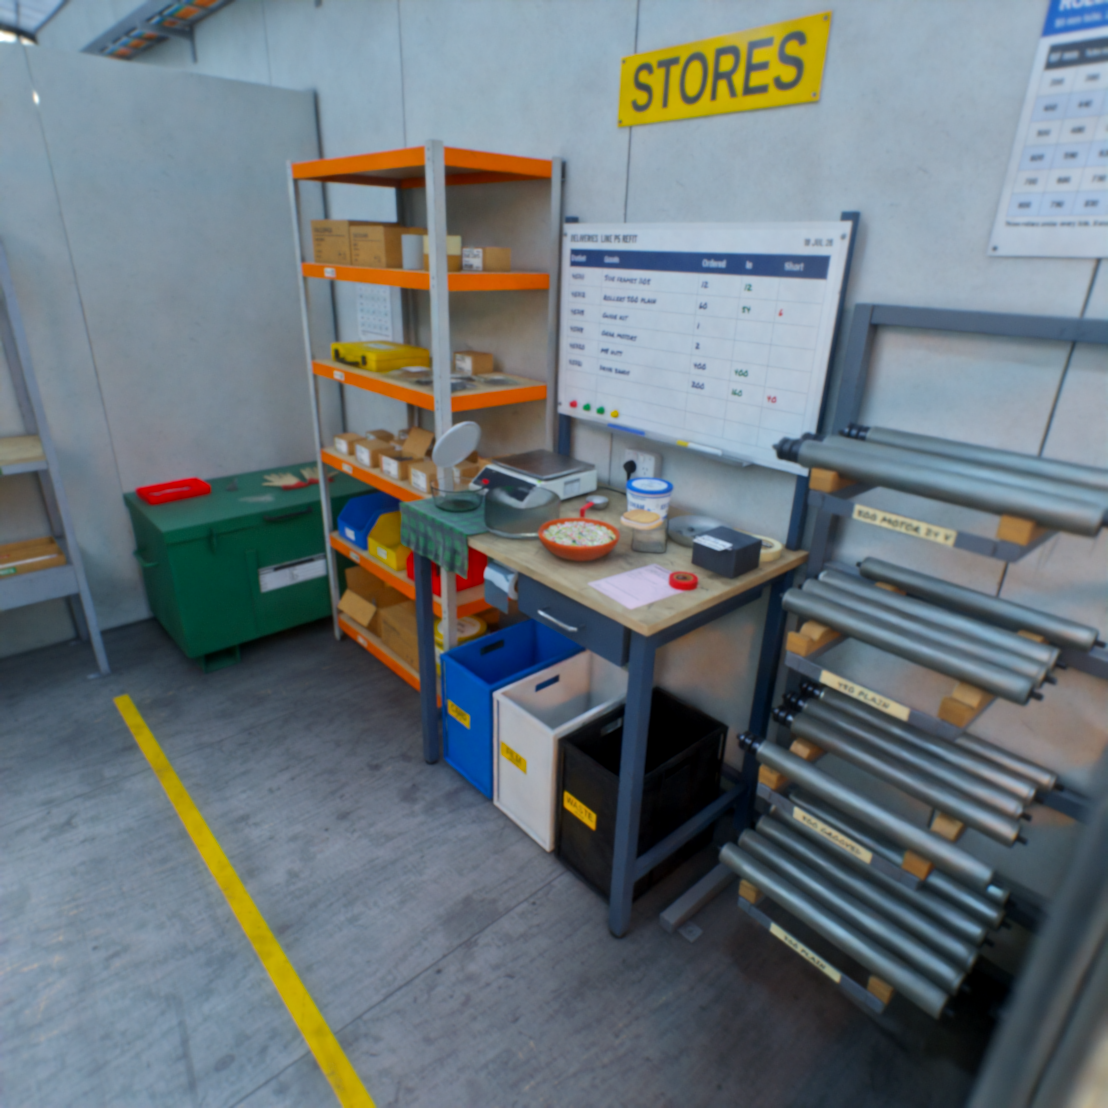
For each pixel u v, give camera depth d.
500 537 1.866
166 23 3.829
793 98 1.608
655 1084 1.520
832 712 1.619
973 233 1.418
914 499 1.625
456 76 2.417
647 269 1.954
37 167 2.563
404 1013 1.644
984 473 1.130
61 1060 1.536
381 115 2.787
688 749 1.878
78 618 3.059
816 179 1.617
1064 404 1.374
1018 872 1.654
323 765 2.412
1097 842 0.375
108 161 2.689
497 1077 1.524
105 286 2.800
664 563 1.739
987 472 1.129
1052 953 0.405
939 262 1.474
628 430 2.094
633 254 1.977
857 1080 1.540
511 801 2.192
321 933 1.828
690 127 1.818
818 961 1.499
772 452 1.802
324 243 2.492
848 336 1.647
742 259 1.737
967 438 1.513
